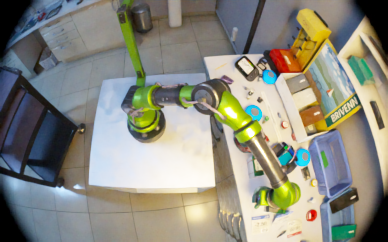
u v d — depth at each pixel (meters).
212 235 1.367
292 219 0.676
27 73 1.778
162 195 1.494
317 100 0.761
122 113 0.843
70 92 1.868
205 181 0.737
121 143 0.787
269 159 0.381
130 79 0.920
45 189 1.406
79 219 1.337
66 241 1.215
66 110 1.774
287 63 0.889
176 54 2.091
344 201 0.627
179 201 1.480
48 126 1.484
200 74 0.940
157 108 0.546
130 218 1.396
